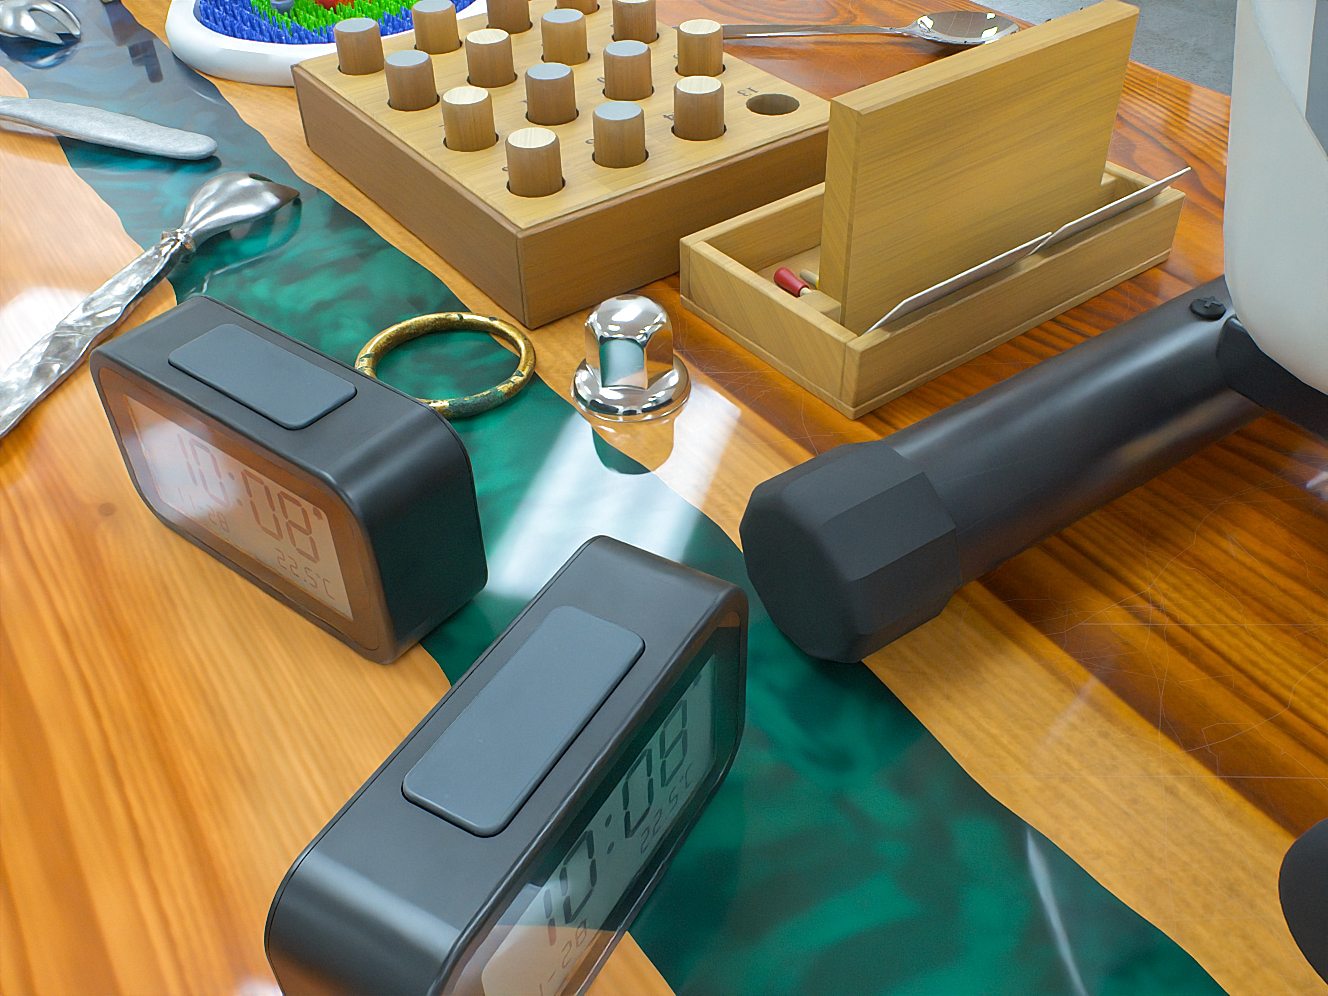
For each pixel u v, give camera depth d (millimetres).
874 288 549
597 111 597
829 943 351
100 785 400
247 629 451
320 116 711
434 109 661
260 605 460
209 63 836
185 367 427
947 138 526
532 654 322
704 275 581
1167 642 434
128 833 386
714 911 360
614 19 721
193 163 744
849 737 406
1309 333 386
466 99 613
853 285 539
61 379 567
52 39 891
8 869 377
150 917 364
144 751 410
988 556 421
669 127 636
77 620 456
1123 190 625
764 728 410
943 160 532
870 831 379
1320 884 223
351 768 402
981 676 424
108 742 413
